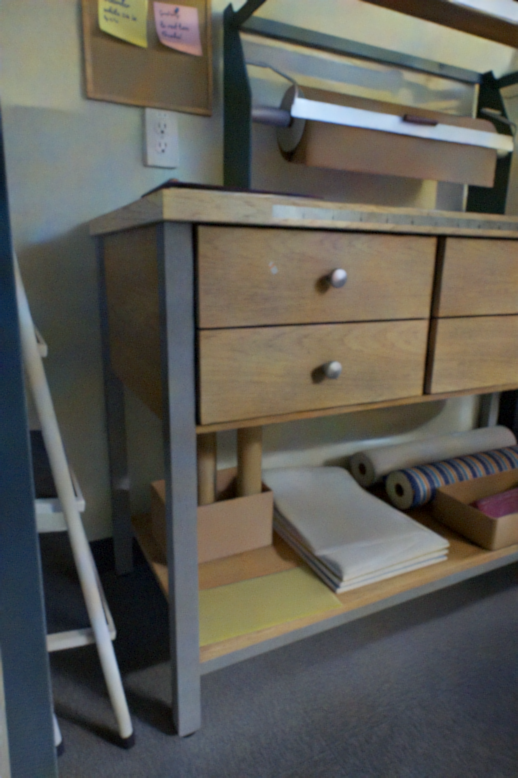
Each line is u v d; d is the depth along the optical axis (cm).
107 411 122.0
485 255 92.3
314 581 106.3
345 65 133.5
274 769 83.4
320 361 81.3
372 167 121.0
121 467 125.8
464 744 88.2
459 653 108.9
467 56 150.2
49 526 126.1
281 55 125.4
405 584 106.6
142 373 90.8
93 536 131.9
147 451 133.3
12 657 62.0
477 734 90.2
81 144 110.2
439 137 126.3
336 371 79.7
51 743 65.3
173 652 85.1
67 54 105.3
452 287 90.4
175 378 72.2
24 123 104.7
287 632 95.2
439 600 126.0
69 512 72.3
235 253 70.7
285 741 88.3
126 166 115.3
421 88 145.6
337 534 116.9
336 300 80.0
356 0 130.8
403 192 151.0
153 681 100.5
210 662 88.6
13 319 51.5
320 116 110.8
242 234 70.5
